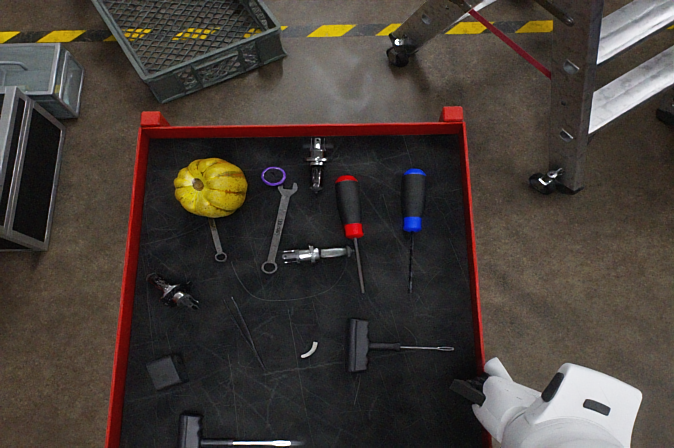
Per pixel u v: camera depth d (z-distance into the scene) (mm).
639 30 1299
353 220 858
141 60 1931
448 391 806
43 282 1710
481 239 1705
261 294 856
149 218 898
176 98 1872
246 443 788
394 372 816
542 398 534
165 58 1923
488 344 1613
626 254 1677
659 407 1548
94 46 1954
